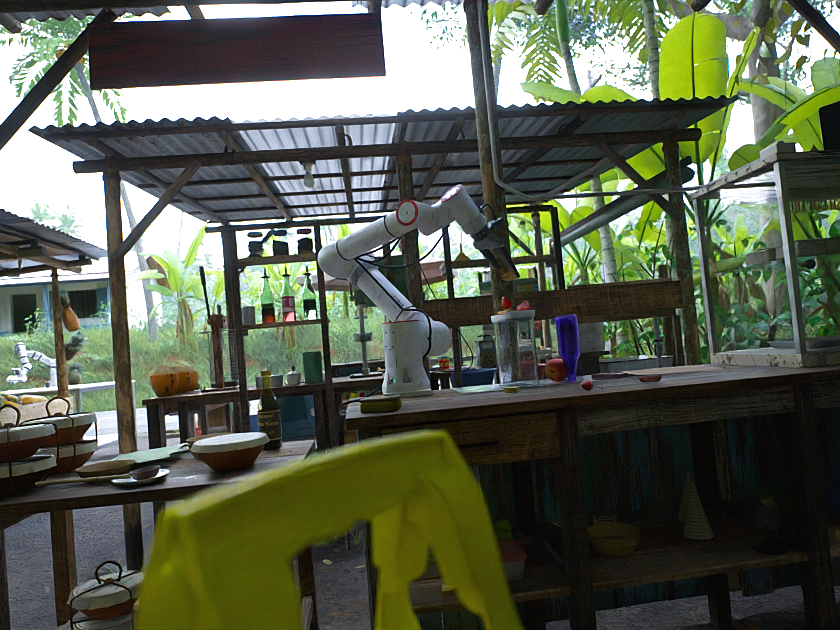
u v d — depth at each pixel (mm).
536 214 5695
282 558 237
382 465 321
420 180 4577
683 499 1747
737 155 4658
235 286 2998
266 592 223
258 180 3713
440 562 336
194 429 5357
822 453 1958
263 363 16253
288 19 1958
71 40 15485
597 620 1961
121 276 2893
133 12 2239
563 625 1942
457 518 329
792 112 4930
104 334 17125
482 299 3071
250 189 4423
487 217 1972
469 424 1332
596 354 3192
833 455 1961
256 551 234
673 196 3192
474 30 1991
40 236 4772
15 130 1903
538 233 5691
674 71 4347
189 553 217
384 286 1939
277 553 238
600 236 6574
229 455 1372
